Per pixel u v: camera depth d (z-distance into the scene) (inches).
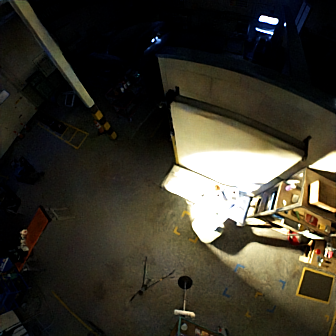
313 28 142.48
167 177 92.55
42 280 90.75
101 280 91.04
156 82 173.61
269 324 65.47
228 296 79.30
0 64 114.34
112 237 104.71
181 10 222.44
